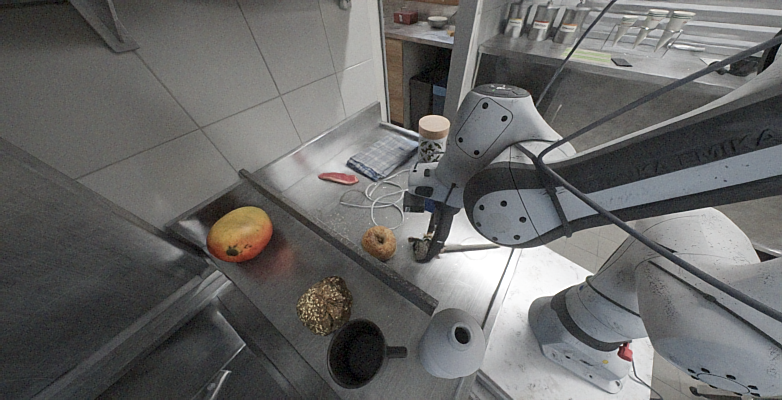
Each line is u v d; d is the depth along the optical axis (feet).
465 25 4.272
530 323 1.784
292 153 2.097
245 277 1.624
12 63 0.903
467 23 4.232
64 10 0.943
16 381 1.137
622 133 4.519
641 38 4.279
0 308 0.996
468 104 0.841
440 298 1.524
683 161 0.415
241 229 1.505
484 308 1.481
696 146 0.399
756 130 0.359
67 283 1.134
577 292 1.384
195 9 1.246
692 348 0.728
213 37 1.355
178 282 1.586
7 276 0.974
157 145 1.366
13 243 0.950
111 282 1.277
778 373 0.625
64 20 0.952
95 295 1.244
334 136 2.442
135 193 1.375
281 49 1.693
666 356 0.811
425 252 1.660
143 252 1.339
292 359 1.328
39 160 1.019
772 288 0.659
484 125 0.824
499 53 4.749
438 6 6.342
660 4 4.455
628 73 3.853
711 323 0.714
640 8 4.617
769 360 0.630
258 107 1.739
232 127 1.652
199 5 1.251
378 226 1.792
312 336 1.374
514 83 6.439
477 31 4.511
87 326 1.275
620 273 1.165
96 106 1.116
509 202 0.624
